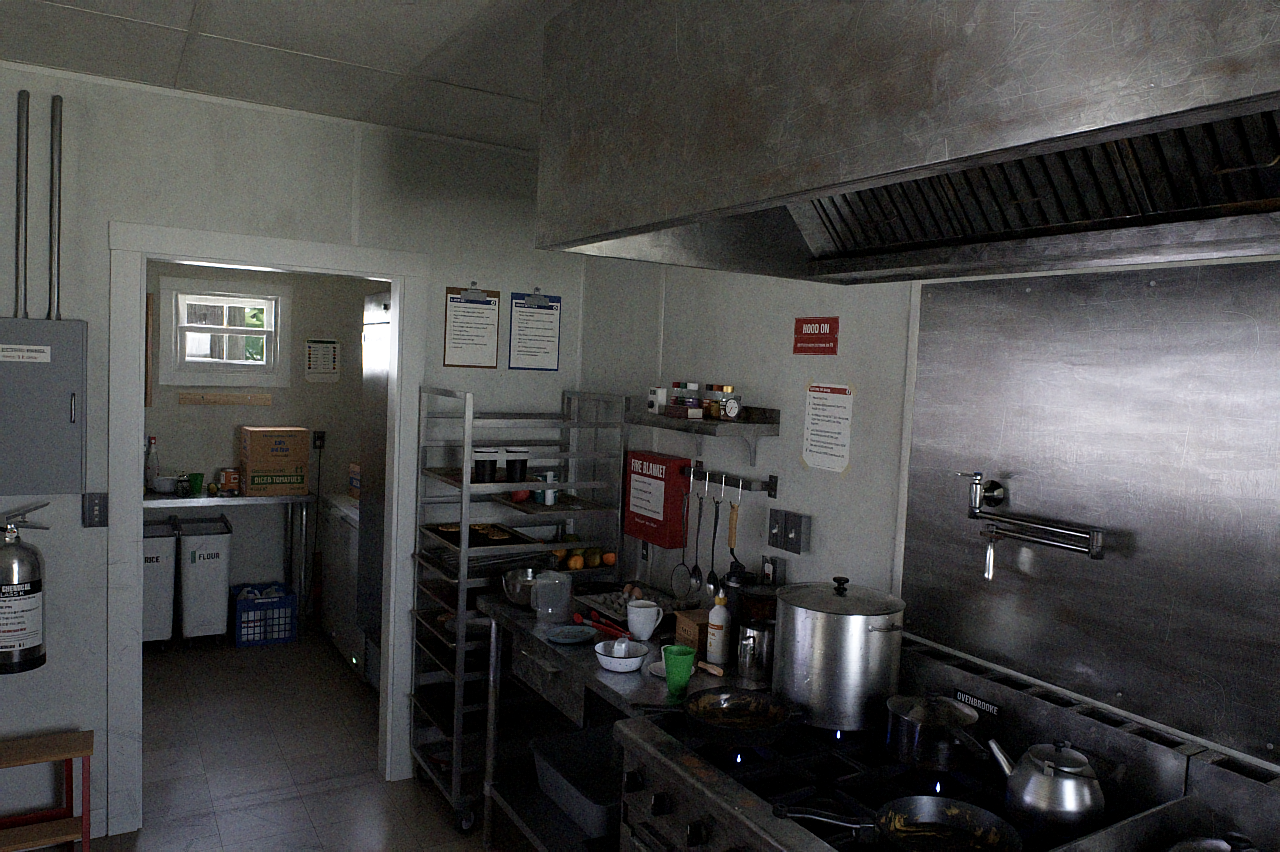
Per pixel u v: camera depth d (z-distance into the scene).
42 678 2.939
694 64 1.464
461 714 3.125
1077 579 1.889
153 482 4.957
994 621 2.066
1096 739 1.745
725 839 1.714
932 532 2.224
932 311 2.230
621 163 1.669
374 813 3.318
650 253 2.148
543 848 2.699
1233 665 1.621
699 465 3.096
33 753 2.667
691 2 1.473
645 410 3.413
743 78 1.351
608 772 3.198
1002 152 0.972
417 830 3.214
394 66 2.686
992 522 2.073
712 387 2.932
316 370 5.708
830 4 1.188
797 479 2.662
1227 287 1.636
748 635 2.366
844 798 1.709
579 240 1.831
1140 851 1.516
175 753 3.719
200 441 5.390
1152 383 1.755
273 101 3.120
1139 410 1.777
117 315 2.960
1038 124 0.920
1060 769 1.590
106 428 2.983
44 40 2.567
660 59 1.554
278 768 3.636
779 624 2.129
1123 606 1.801
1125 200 1.655
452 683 3.576
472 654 3.337
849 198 2.165
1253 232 1.466
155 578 4.813
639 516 3.270
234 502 4.962
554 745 3.129
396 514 3.519
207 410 5.397
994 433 2.071
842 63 1.168
